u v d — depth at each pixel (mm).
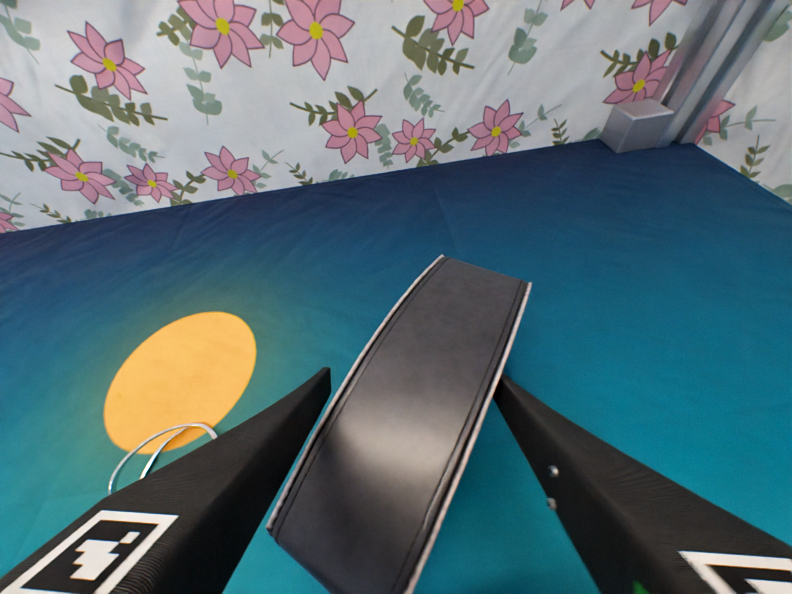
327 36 253
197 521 54
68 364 233
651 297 211
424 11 247
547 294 223
